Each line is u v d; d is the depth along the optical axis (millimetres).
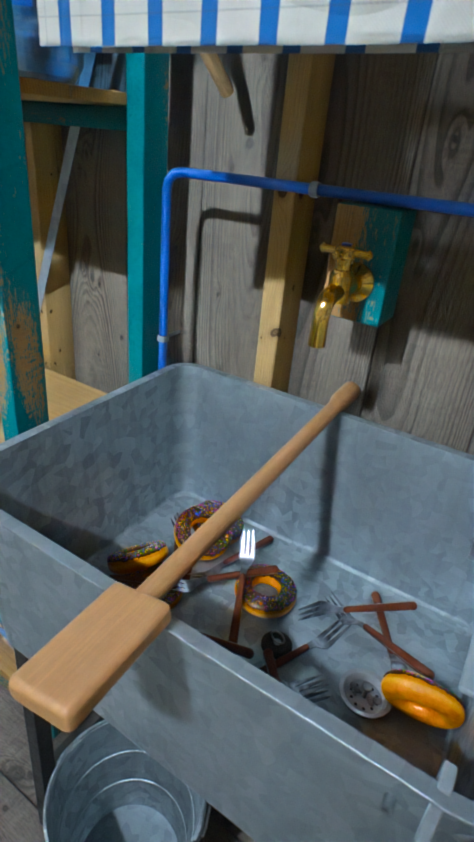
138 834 1052
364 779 432
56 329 1306
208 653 468
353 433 890
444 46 343
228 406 1016
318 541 992
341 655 807
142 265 959
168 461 1082
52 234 1152
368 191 716
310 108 786
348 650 815
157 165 909
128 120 867
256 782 537
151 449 1023
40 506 815
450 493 828
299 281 943
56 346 1323
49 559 593
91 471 894
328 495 951
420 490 854
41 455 792
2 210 695
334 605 864
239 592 848
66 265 1270
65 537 880
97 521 939
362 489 911
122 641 442
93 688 405
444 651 827
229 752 543
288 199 837
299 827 525
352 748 405
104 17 431
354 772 436
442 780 387
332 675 775
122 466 961
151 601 482
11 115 665
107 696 663
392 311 793
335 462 924
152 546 887
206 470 1095
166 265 948
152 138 880
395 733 706
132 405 942
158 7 401
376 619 873
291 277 910
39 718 896
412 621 874
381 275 724
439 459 823
